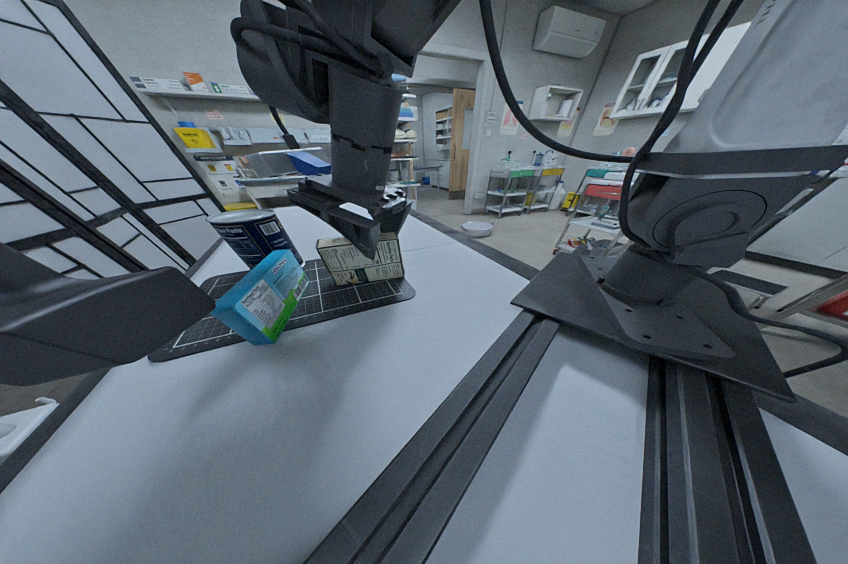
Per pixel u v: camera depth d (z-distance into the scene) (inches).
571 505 4.92
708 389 6.20
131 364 8.46
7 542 4.57
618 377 7.67
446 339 9.33
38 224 24.91
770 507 3.99
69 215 27.54
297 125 82.18
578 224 73.07
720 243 5.86
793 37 3.91
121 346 3.39
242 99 71.30
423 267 15.22
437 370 8.01
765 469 4.46
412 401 7.02
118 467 5.62
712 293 9.56
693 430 5.09
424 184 280.15
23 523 4.80
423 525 3.85
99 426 6.51
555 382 7.54
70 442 6.16
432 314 10.79
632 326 7.37
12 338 2.63
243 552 4.39
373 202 8.79
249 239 12.07
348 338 9.45
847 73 3.98
